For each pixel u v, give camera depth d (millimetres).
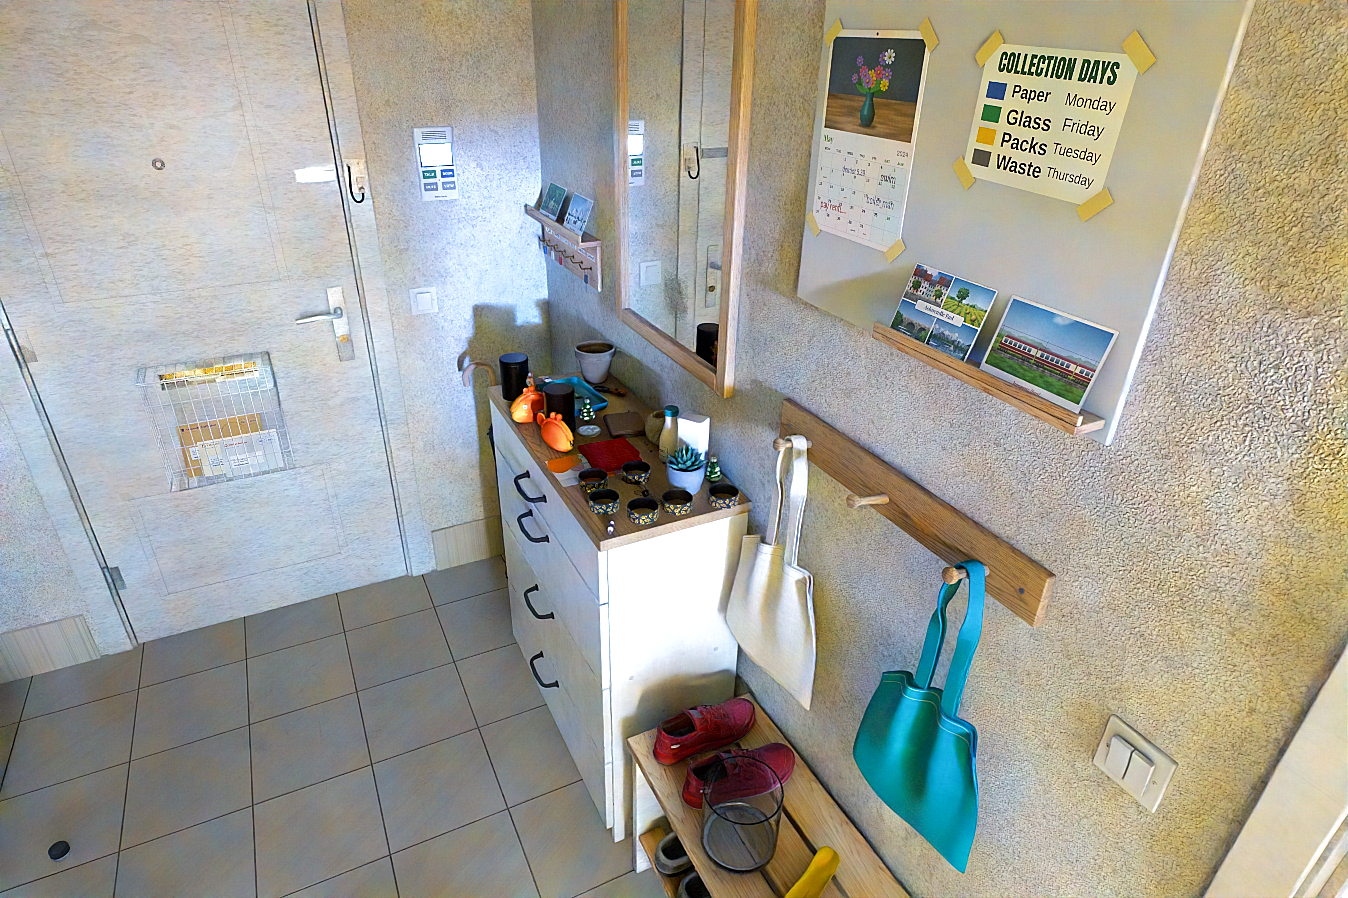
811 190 1292
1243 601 813
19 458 2220
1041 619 1048
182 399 2343
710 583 1745
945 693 1169
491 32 2285
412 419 2695
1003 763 1176
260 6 2021
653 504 1630
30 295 2069
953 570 1065
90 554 2404
